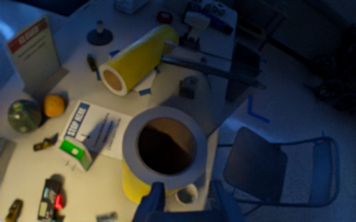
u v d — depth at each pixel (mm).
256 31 2341
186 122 268
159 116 259
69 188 408
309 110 2189
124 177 293
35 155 412
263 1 1956
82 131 494
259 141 1060
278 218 1310
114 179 463
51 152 434
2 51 1222
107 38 700
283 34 2550
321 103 2398
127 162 212
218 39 949
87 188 426
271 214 1312
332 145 2015
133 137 231
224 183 1338
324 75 2862
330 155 800
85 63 614
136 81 574
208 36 934
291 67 2580
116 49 693
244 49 1710
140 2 858
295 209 1398
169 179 219
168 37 661
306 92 2382
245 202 916
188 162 260
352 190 1751
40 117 432
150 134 294
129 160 215
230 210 121
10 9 1471
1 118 414
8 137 400
